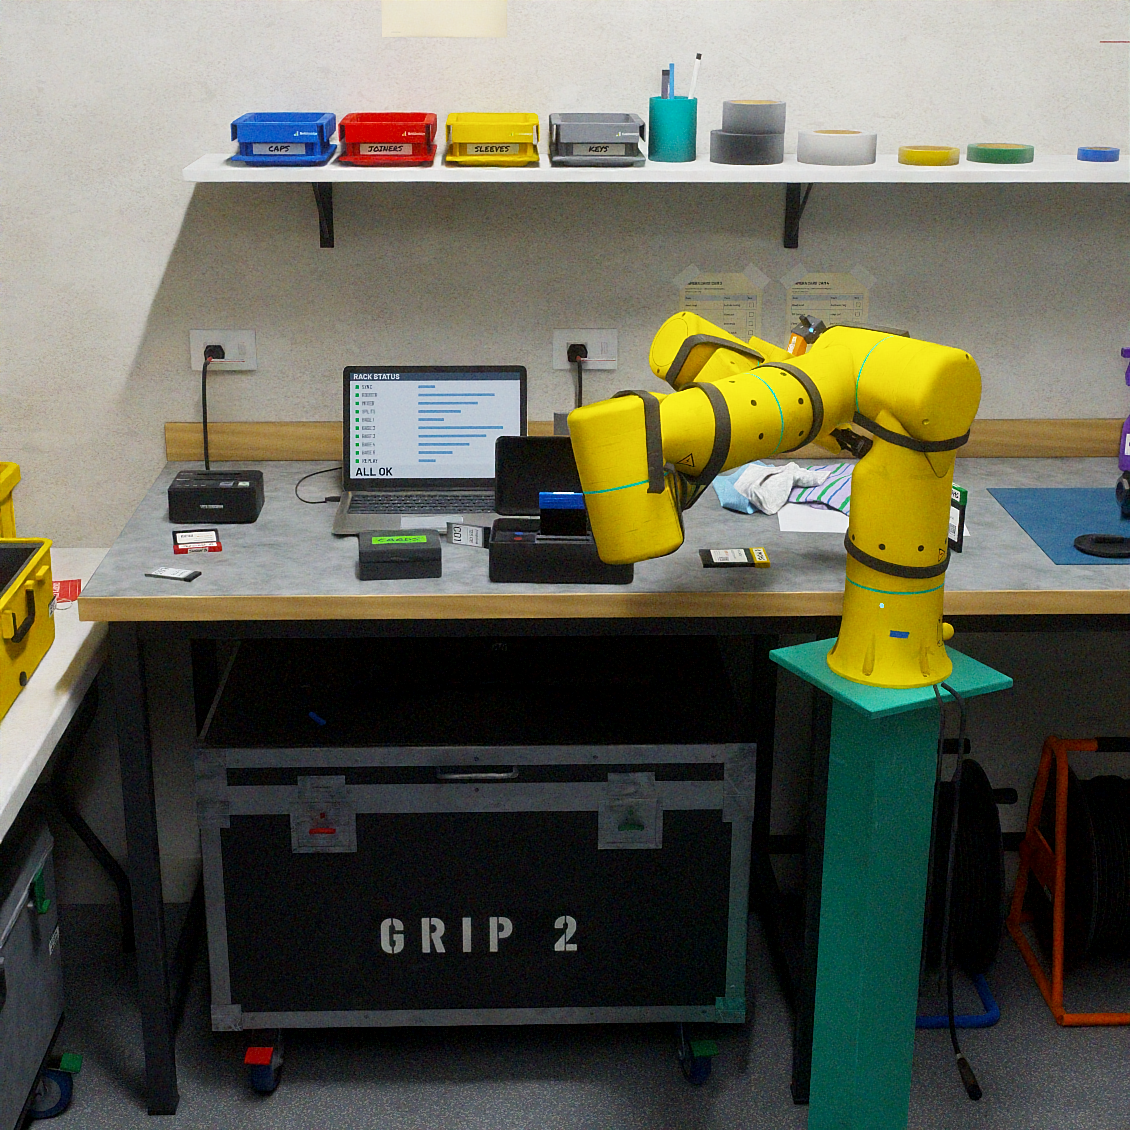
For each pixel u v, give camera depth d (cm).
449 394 295.4
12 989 251.9
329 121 285.8
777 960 326.4
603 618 258.0
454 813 270.8
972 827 303.6
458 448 295.0
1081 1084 290.8
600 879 275.4
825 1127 248.5
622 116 297.9
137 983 318.1
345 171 278.4
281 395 314.5
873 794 226.2
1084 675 337.5
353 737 269.6
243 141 278.2
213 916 274.9
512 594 250.9
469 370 295.8
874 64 299.5
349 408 294.7
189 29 293.9
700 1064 285.5
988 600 253.6
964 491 265.4
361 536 260.3
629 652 303.2
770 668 326.8
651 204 305.8
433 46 296.1
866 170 281.3
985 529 280.2
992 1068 294.9
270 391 314.2
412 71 297.3
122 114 297.9
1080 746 307.9
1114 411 320.8
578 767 269.0
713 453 199.7
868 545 217.8
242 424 313.7
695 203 306.1
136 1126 279.1
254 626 256.5
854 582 221.2
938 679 221.6
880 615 219.4
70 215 303.0
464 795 269.7
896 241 309.4
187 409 314.7
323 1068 294.0
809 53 298.6
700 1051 283.3
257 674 293.1
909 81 300.7
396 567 255.4
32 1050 263.0
